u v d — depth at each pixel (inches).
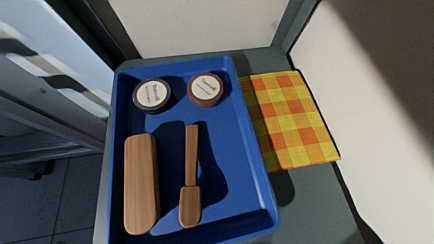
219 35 13.43
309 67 12.43
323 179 9.92
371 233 9.14
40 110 11.83
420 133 6.44
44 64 13.33
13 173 21.40
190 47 14.14
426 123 6.22
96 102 19.93
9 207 24.44
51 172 26.61
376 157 8.29
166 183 9.46
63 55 12.81
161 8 10.63
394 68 7.01
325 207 9.30
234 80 11.37
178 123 11.00
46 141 19.01
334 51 9.96
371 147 8.48
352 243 8.64
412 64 6.40
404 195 7.28
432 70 5.87
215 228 8.60
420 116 6.37
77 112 15.06
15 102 10.69
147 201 7.69
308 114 11.28
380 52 7.46
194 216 7.60
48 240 22.99
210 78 11.42
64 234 23.33
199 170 9.81
